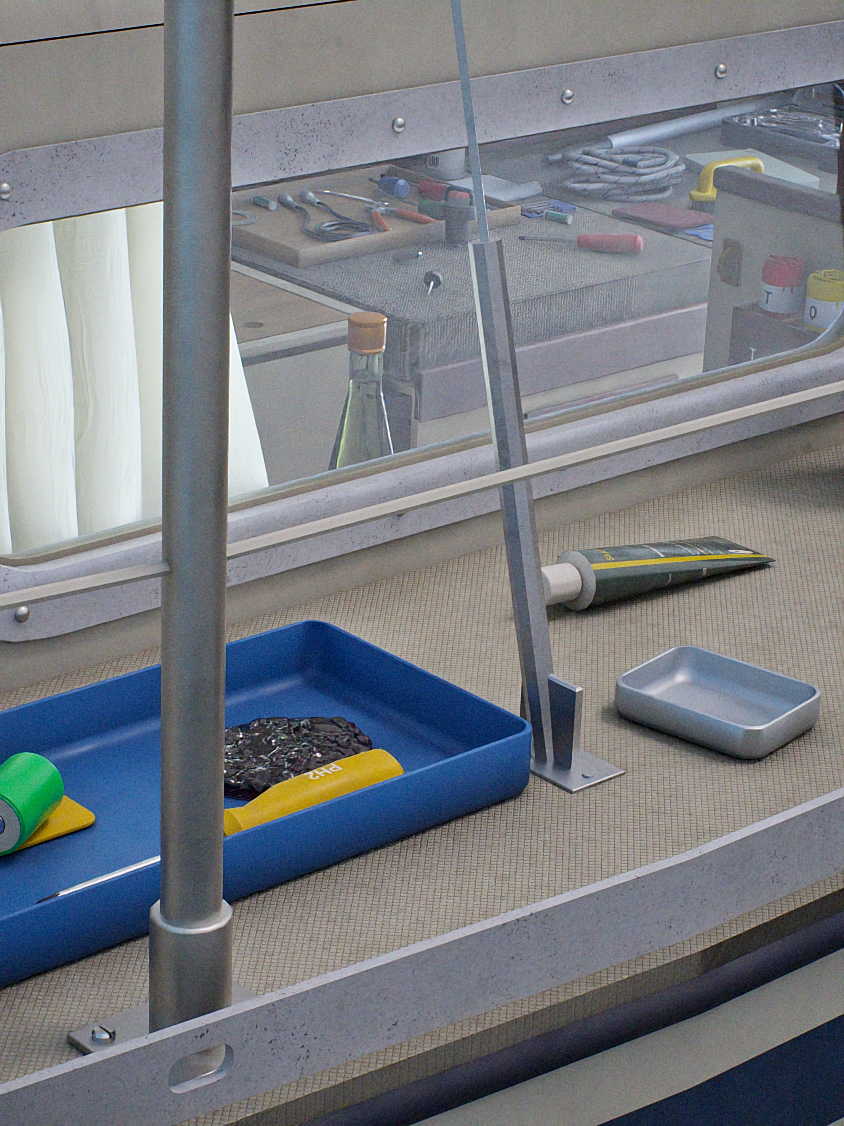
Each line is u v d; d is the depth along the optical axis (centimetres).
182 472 107.4
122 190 146.3
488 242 136.2
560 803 139.1
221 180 103.6
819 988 133.5
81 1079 108.5
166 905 114.6
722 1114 131.4
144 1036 110.4
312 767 138.6
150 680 143.6
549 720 142.4
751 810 139.2
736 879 128.4
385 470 164.1
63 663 150.6
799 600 164.0
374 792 132.2
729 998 128.1
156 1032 110.7
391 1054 117.5
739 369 182.9
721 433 180.7
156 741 143.0
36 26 141.4
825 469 184.5
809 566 168.9
